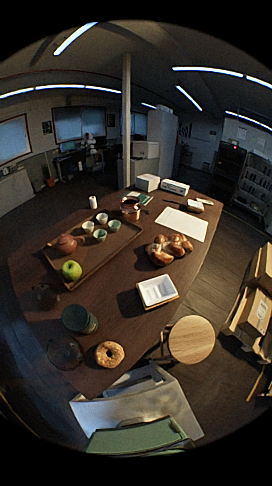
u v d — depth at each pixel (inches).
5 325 28.21
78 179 136.55
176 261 20.76
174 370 24.49
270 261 30.98
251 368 15.90
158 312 14.90
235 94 35.57
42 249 21.11
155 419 4.14
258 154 52.81
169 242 20.86
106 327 13.44
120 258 21.24
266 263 30.70
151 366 21.41
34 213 85.72
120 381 18.26
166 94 88.72
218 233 69.32
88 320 10.37
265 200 74.77
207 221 29.15
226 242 63.77
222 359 23.64
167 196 37.88
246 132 54.16
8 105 35.06
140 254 21.87
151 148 84.63
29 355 23.18
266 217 76.62
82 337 12.21
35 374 18.35
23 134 73.98
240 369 17.87
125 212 26.68
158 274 19.08
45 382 17.28
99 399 7.72
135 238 24.61
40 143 95.74
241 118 81.76
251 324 22.42
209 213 31.96
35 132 82.72
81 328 9.65
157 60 24.52
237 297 39.69
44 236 24.90
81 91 72.27
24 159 92.02
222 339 29.26
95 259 20.81
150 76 49.36
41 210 88.28
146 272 19.36
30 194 106.13
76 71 29.78
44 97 57.82
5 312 32.27
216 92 48.14
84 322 10.14
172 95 88.61
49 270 18.95
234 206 98.45
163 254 19.21
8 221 80.06
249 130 50.78
